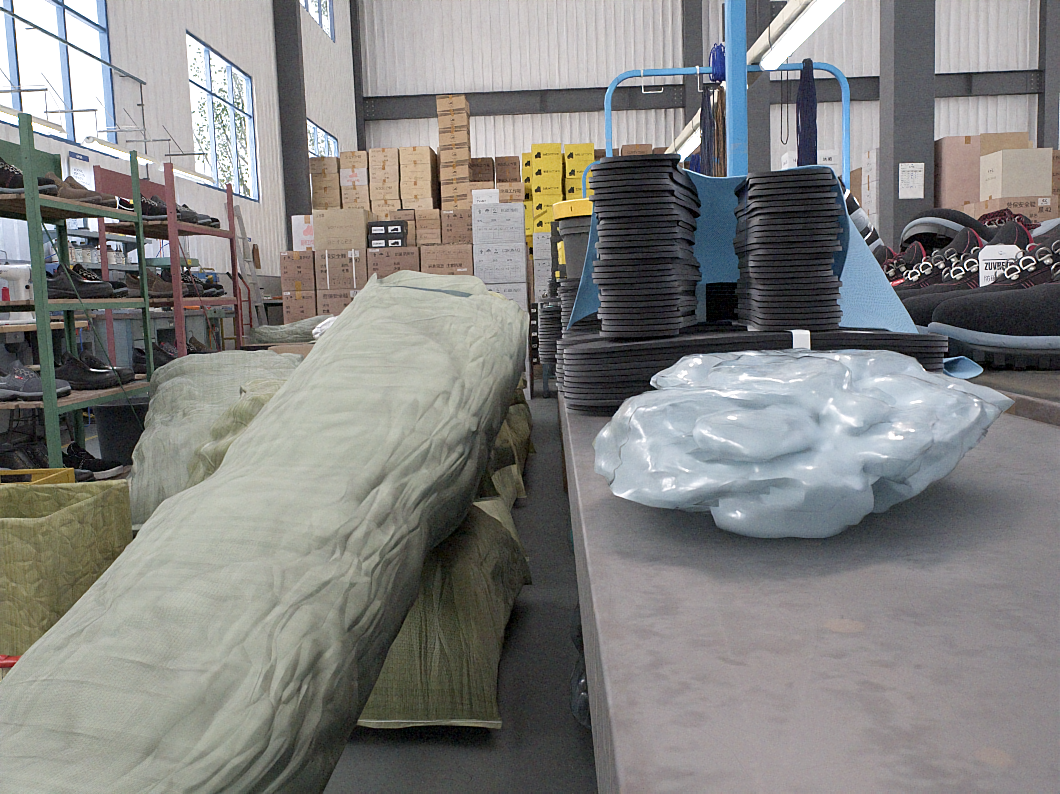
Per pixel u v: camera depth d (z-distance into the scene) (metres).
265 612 1.166
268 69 13.689
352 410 1.553
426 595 1.870
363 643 1.204
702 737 0.188
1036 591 0.268
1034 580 0.277
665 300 0.687
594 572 0.301
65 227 4.079
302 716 1.074
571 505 0.590
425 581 1.886
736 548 0.323
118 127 8.346
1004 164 7.296
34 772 0.988
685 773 0.174
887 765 0.175
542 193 14.730
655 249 0.677
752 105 13.940
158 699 1.051
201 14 11.050
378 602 1.248
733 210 0.940
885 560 0.303
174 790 0.974
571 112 20.074
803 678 0.214
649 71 3.762
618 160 0.674
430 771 1.698
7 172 3.372
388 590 1.277
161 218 4.532
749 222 0.803
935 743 0.182
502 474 3.354
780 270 0.686
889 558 0.305
